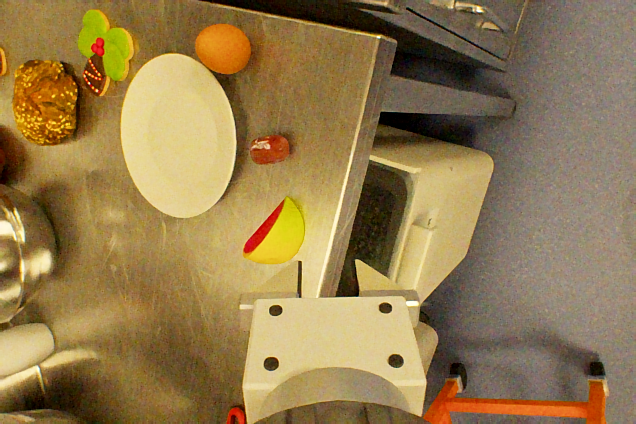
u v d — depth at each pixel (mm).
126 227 607
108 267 639
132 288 620
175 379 606
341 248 478
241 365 543
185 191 530
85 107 610
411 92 577
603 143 1105
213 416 581
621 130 1083
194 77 492
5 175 734
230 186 508
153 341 616
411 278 688
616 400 1177
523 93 1173
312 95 441
